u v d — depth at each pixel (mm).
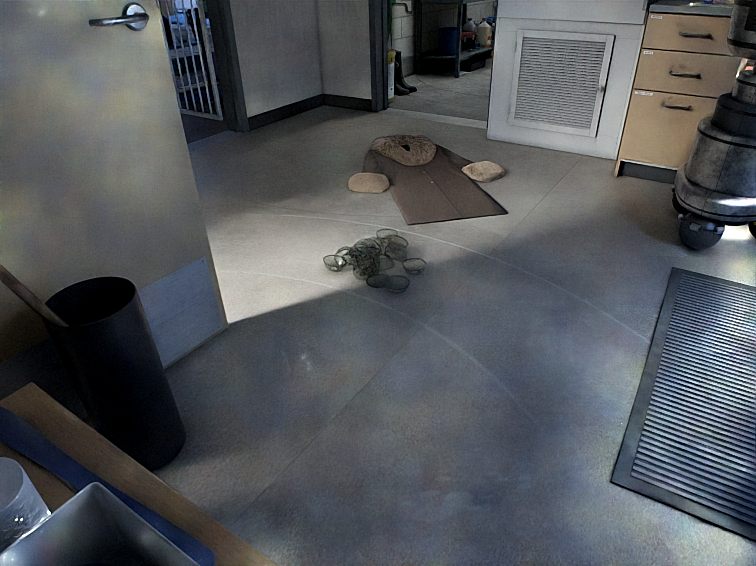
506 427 1400
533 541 1121
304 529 1162
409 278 2060
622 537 1120
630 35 2814
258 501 1225
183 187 1475
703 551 1083
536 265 2120
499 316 1829
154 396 1222
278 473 1293
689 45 2422
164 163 1401
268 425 1428
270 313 1882
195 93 5104
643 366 1587
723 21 2303
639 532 1128
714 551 1081
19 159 1102
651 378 1533
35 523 646
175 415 1324
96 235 1303
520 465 1293
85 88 1170
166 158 1401
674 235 2315
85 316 1219
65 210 1219
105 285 1208
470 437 1374
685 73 2487
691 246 2170
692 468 1255
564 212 2545
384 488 1248
